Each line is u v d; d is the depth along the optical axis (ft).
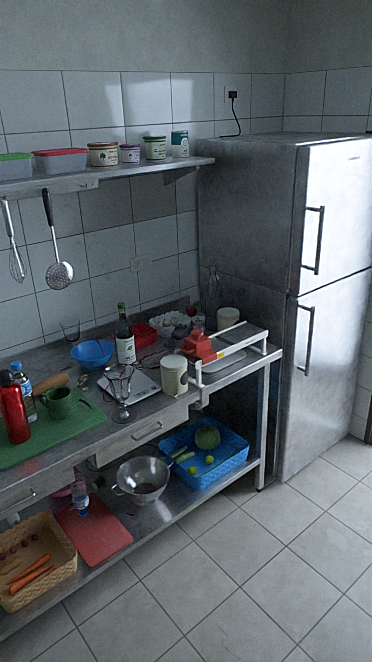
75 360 6.068
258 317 6.978
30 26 5.085
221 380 5.874
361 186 6.381
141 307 7.381
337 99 7.176
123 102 6.069
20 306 6.063
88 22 5.463
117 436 5.012
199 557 6.706
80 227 6.250
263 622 5.839
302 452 7.845
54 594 5.443
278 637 5.670
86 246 6.402
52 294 6.304
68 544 5.823
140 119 6.305
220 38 6.707
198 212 7.314
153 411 5.309
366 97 6.820
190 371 6.076
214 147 6.604
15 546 5.957
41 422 5.134
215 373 6.010
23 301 6.067
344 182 6.092
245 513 7.397
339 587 6.223
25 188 4.755
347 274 6.905
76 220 6.180
